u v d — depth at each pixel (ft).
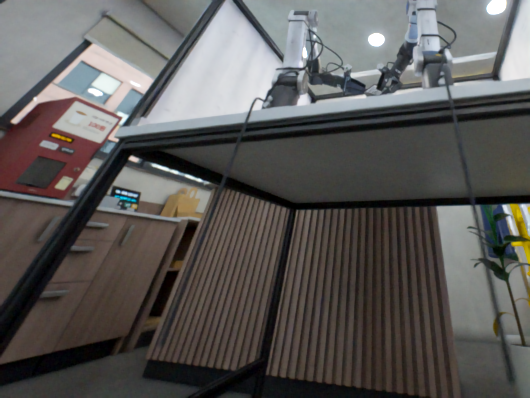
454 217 8.723
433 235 4.577
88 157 5.433
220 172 2.990
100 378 4.411
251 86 4.044
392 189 3.581
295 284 4.679
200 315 4.768
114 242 5.651
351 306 4.234
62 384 4.184
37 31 5.860
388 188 3.535
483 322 7.000
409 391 3.497
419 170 2.812
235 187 3.233
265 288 4.768
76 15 6.577
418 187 3.462
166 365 4.489
